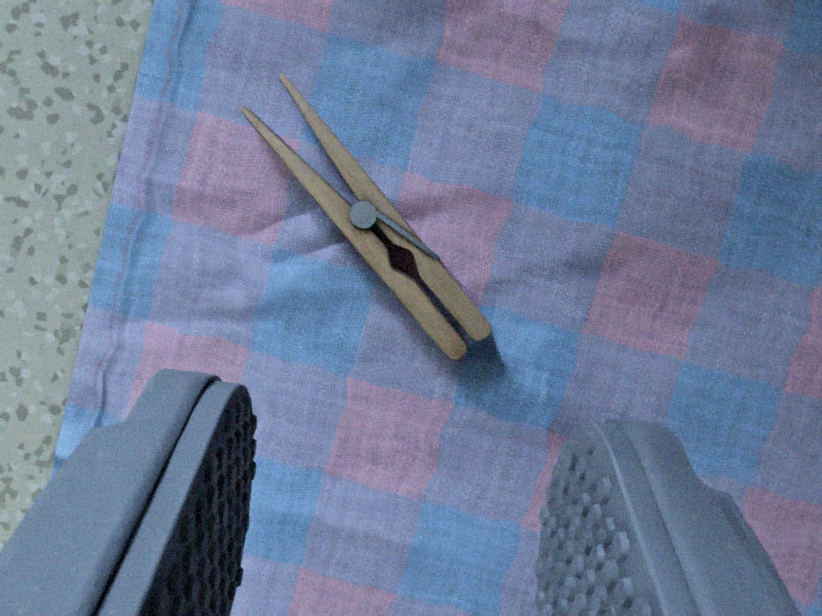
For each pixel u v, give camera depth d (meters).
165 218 0.166
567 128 0.162
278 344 0.169
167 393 0.079
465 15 0.159
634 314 0.167
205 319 0.168
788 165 0.162
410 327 0.168
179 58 0.161
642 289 0.166
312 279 0.167
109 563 0.058
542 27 0.159
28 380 0.172
